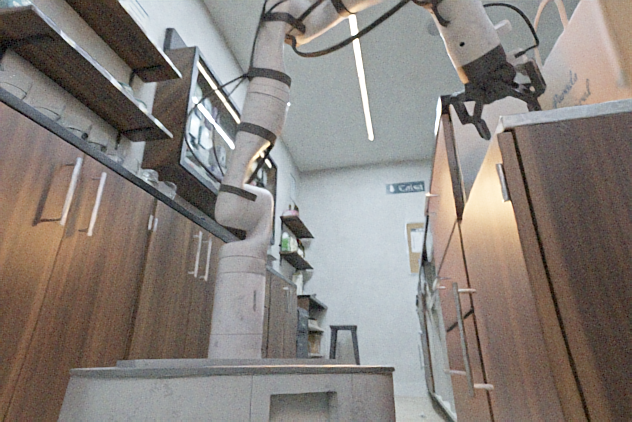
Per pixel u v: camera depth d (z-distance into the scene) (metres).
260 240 0.737
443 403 2.054
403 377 4.141
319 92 3.809
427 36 3.163
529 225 0.448
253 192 0.765
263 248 0.738
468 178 0.875
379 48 3.278
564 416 0.378
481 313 0.700
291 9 0.777
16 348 0.920
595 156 0.459
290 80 0.797
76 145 1.120
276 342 2.668
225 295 0.685
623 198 0.435
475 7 0.617
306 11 0.763
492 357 0.649
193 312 1.651
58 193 1.051
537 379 0.438
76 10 1.662
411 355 4.202
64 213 1.017
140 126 1.794
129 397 0.425
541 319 0.410
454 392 1.275
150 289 1.385
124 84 1.736
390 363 4.218
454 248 0.951
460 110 0.716
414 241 4.646
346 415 0.514
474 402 0.890
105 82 1.518
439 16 0.624
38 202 0.994
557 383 0.388
